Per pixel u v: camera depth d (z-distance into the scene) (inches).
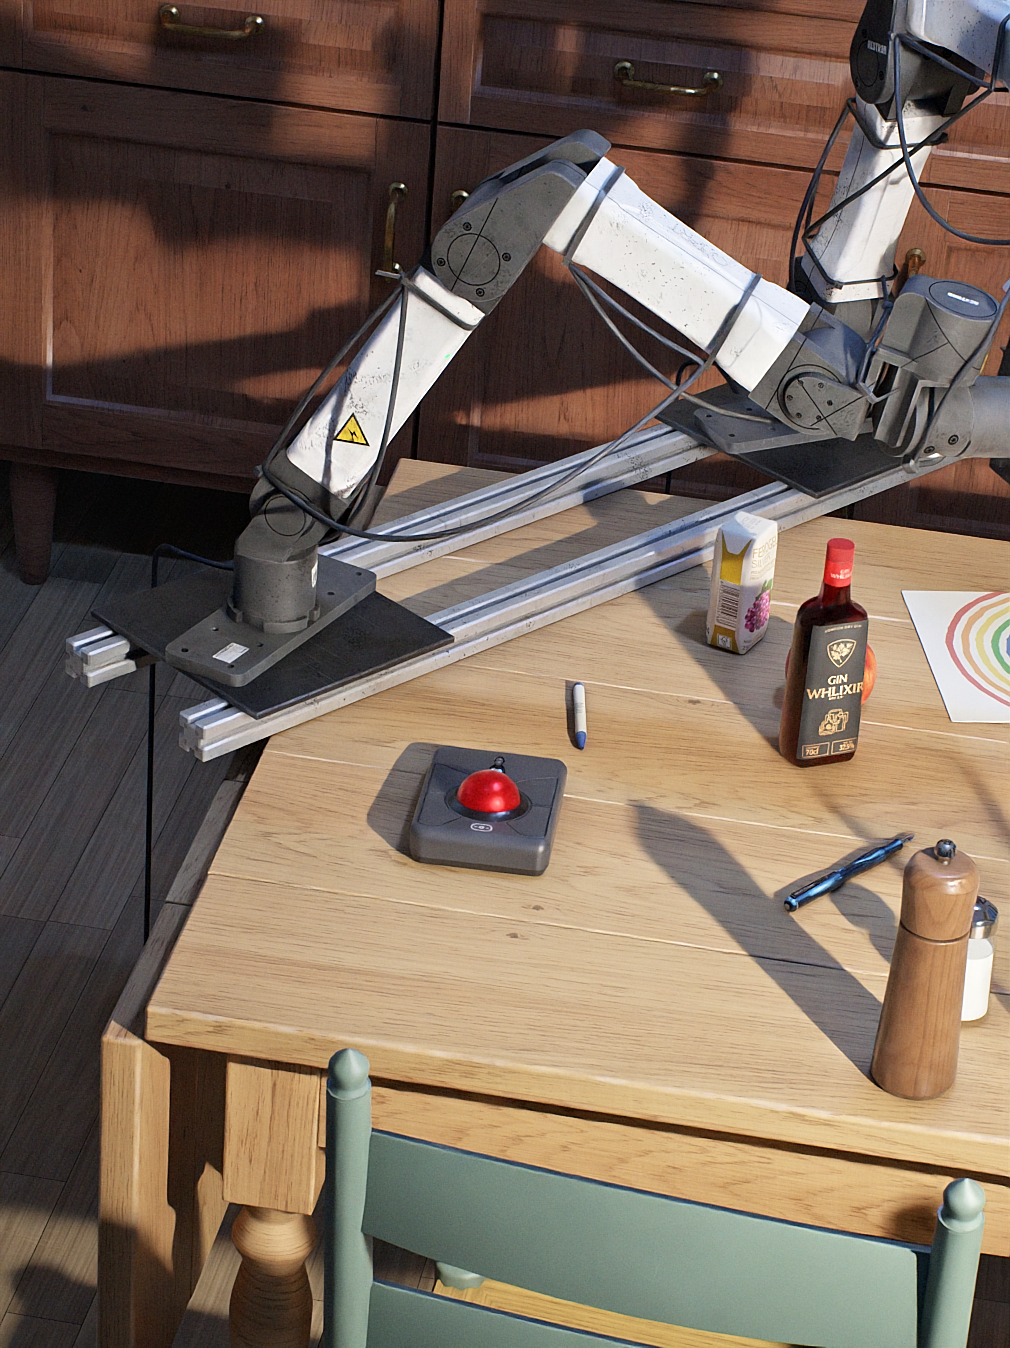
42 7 159.39
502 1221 82.06
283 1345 101.74
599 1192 80.77
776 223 158.11
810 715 106.08
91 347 166.64
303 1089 97.08
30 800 158.73
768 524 111.79
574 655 112.16
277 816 102.93
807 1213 96.36
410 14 156.39
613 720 108.86
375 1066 94.08
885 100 113.46
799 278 120.89
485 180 102.61
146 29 158.96
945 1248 79.43
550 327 162.24
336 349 164.69
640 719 109.02
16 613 173.12
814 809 105.19
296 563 107.54
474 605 111.98
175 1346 128.09
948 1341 80.94
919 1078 92.70
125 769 161.49
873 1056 93.59
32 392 168.21
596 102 157.07
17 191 163.52
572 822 103.70
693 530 117.34
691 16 154.29
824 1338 81.50
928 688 111.83
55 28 159.84
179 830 157.42
